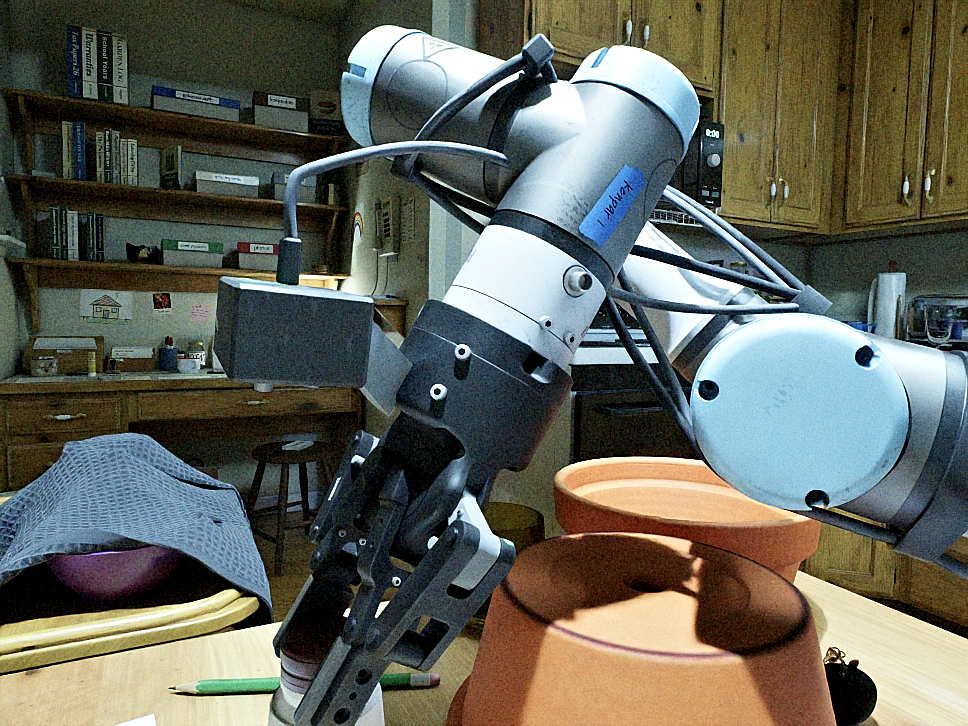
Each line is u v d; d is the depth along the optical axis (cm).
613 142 25.9
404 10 230.4
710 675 24.7
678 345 35.5
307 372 21.1
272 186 293.3
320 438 324.8
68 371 257.5
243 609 52.8
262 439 311.8
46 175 247.1
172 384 242.4
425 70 28.8
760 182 235.1
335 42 314.7
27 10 258.2
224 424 300.6
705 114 213.8
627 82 26.2
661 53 210.3
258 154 300.2
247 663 44.1
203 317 295.8
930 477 22.6
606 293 29.6
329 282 309.0
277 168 306.3
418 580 21.8
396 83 29.2
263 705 39.4
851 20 248.1
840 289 285.7
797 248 295.1
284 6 295.4
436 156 29.7
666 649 25.5
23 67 258.8
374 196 266.0
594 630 26.9
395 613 21.9
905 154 228.8
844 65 250.9
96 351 265.6
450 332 24.8
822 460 22.9
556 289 25.4
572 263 25.5
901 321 249.9
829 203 256.1
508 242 25.9
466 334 24.6
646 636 26.5
